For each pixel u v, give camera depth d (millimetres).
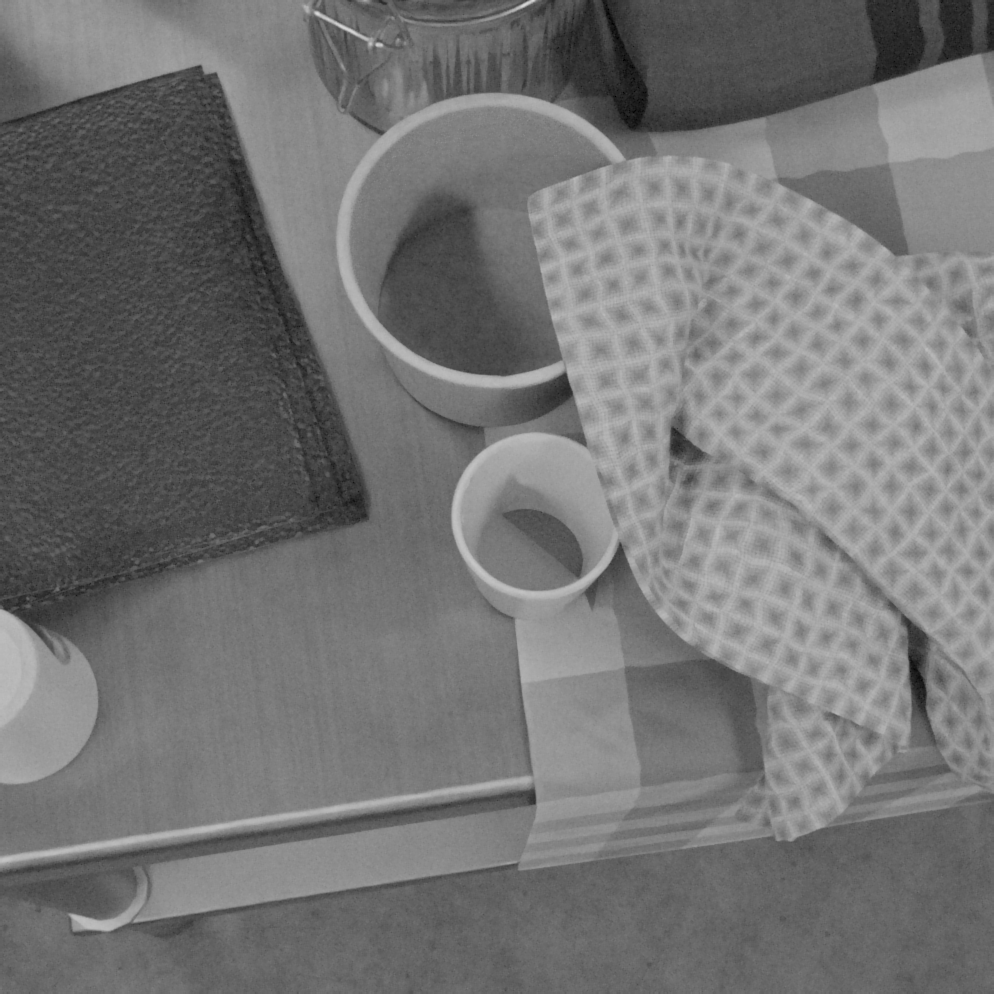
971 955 1454
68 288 617
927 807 818
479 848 1219
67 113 637
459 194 616
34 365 609
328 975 1446
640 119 630
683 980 1448
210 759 588
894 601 559
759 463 555
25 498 593
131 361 613
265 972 1446
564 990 1445
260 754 589
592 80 647
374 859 1217
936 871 1470
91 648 597
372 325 550
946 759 594
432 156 587
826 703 560
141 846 583
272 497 603
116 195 627
